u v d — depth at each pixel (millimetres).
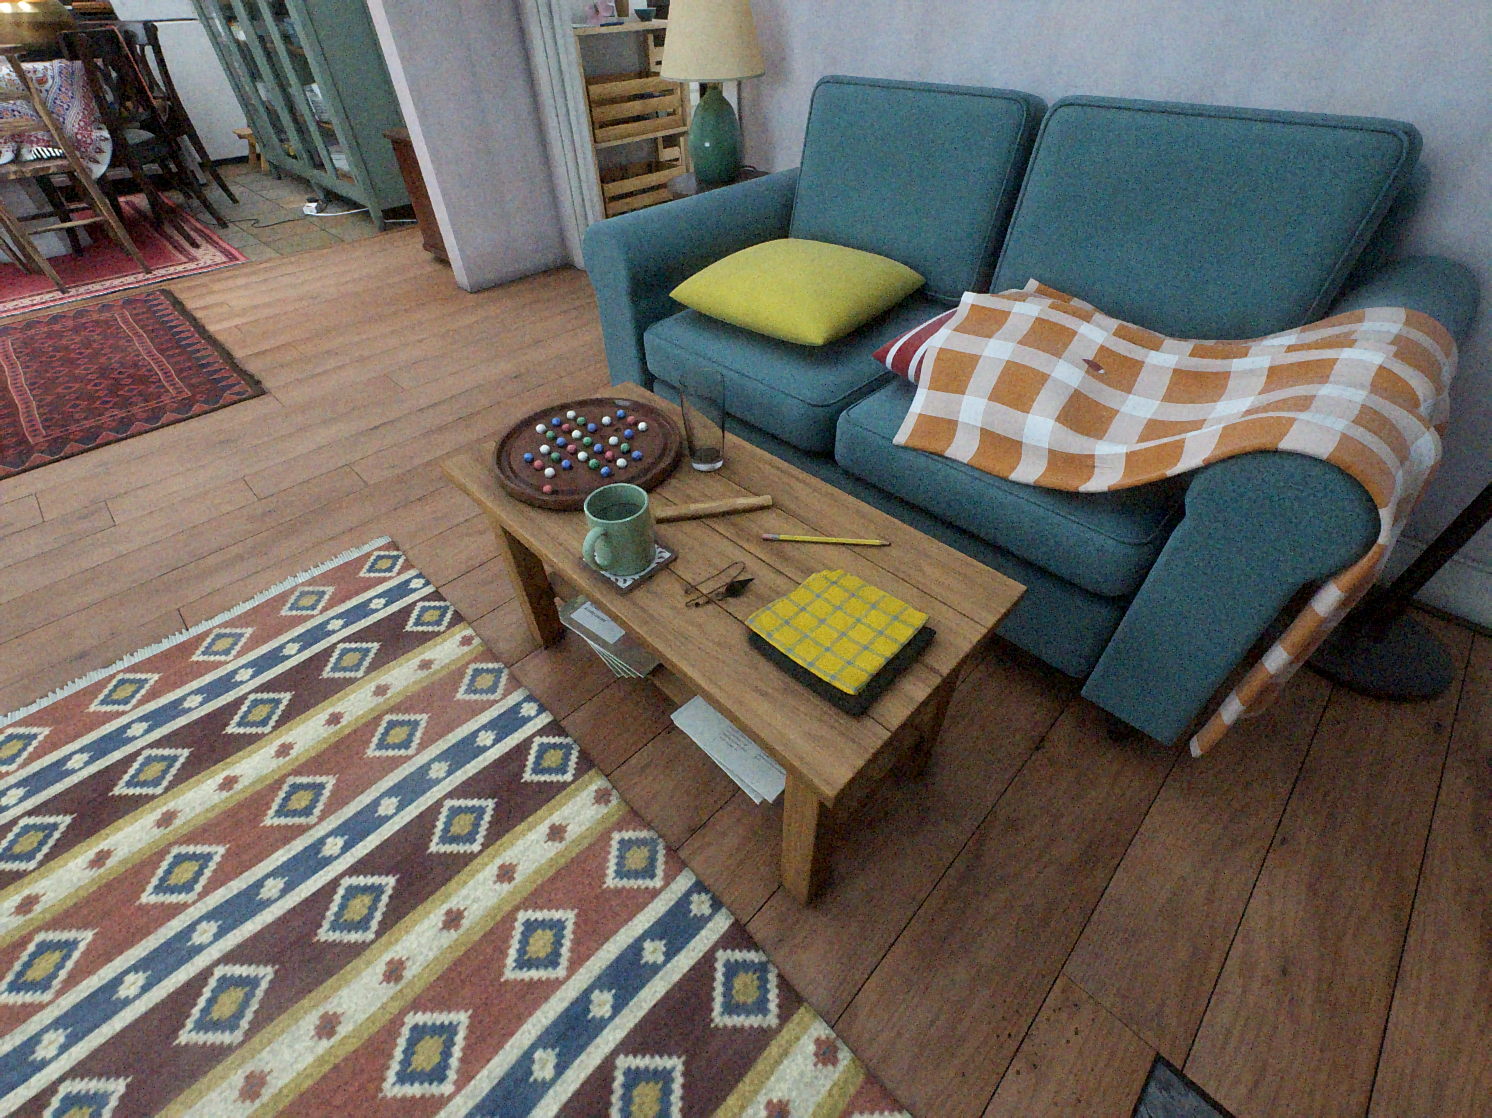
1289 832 1001
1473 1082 780
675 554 857
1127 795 1050
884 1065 800
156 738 1165
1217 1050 805
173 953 907
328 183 3658
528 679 1249
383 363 2287
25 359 2352
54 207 3064
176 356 2351
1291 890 940
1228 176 993
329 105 3103
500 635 1334
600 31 2575
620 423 1077
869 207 1422
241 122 4720
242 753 1137
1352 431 690
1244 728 1137
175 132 3591
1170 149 1034
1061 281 1204
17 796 1088
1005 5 1353
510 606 1394
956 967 876
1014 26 1360
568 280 2865
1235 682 1209
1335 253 958
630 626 776
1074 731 1139
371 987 870
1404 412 730
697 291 1317
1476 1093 772
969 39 1429
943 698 928
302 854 1004
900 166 1346
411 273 2973
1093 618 977
